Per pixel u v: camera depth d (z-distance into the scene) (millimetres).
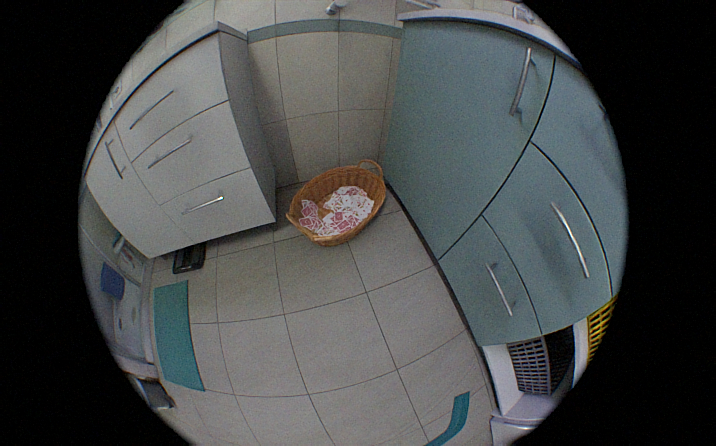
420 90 440
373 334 536
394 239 781
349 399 376
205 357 375
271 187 701
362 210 817
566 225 126
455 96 328
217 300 550
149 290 451
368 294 629
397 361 469
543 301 187
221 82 225
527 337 208
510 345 339
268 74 468
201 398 219
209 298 547
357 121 795
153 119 164
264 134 681
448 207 507
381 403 363
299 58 458
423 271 688
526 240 250
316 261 705
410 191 707
